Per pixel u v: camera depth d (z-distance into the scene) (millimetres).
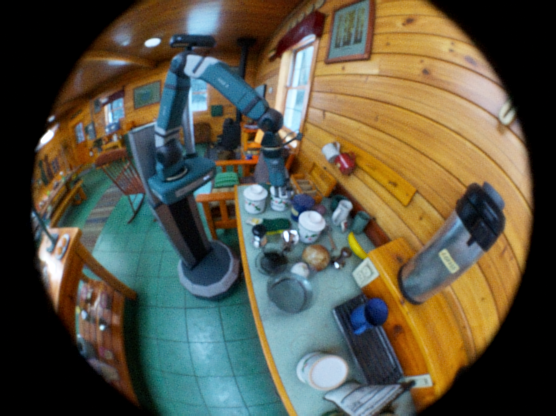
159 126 361
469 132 158
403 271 307
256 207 636
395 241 434
